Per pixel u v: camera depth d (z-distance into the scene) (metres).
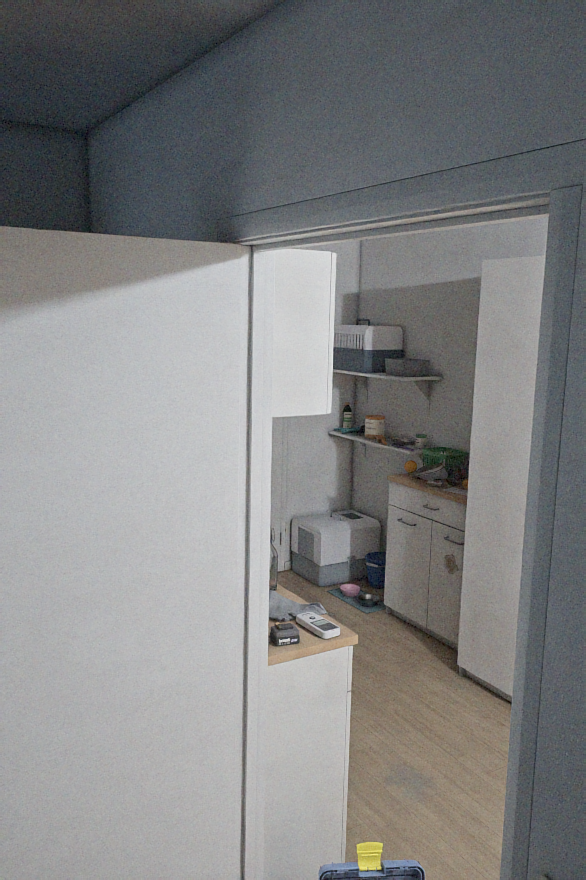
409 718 3.466
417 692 3.704
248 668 1.838
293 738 2.198
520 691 1.005
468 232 4.417
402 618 4.577
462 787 2.974
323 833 2.314
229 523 1.710
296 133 1.386
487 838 2.692
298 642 2.192
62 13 1.476
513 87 0.948
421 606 4.341
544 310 0.931
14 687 1.514
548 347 0.927
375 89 1.181
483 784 2.997
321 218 1.336
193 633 1.706
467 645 3.797
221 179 1.660
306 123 1.355
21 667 1.515
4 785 1.535
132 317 1.521
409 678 3.844
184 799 1.761
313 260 1.986
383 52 1.159
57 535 1.510
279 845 2.232
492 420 3.549
